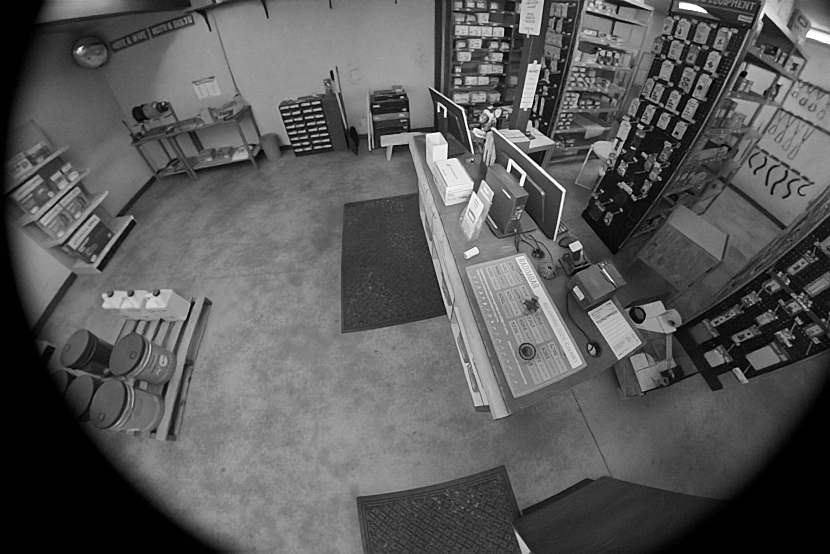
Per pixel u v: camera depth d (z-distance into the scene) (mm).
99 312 1233
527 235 1141
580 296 834
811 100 1613
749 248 2021
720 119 1251
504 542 606
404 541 618
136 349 842
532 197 998
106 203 2009
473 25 3177
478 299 884
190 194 2748
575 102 2824
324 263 2084
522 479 872
